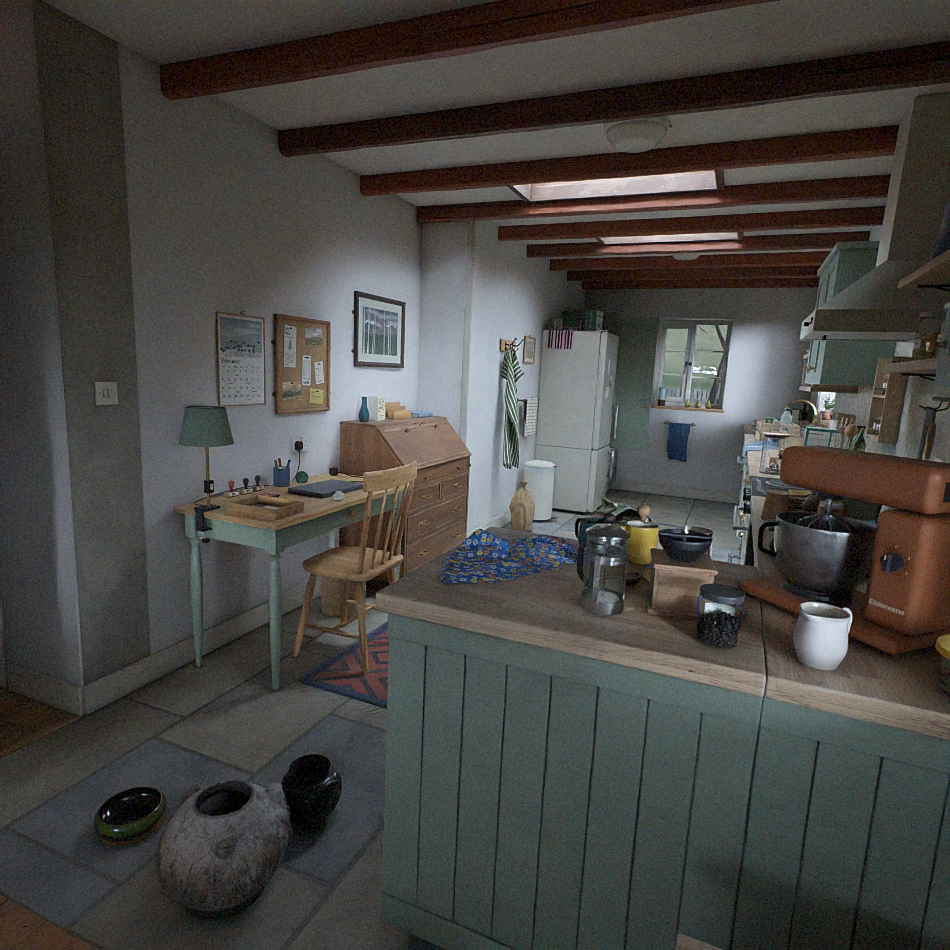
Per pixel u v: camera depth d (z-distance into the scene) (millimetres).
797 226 3947
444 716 1282
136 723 2338
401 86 2437
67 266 2138
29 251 2130
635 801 1143
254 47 2199
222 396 2826
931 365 1691
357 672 2780
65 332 2155
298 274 3215
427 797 1329
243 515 2524
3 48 2034
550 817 1218
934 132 2329
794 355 6625
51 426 2218
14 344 2231
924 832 964
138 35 2163
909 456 2659
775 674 1005
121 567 2455
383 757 2199
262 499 2708
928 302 2281
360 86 2456
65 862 1700
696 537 1240
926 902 986
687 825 1111
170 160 2460
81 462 2258
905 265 2398
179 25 2083
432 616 1232
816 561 1229
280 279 3097
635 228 4318
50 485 2267
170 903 1586
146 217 2391
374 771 2122
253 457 3059
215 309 2743
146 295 2427
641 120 2588
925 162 2351
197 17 2028
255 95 2594
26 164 2073
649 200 3651
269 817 1594
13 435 2308
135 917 1544
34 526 2338
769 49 2054
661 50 2087
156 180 2413
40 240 2101
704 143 2882
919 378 2656
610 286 7057
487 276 4614
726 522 6097
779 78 2157
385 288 3988
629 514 4538
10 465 2342
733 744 1058
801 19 1882
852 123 2604
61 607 2344
